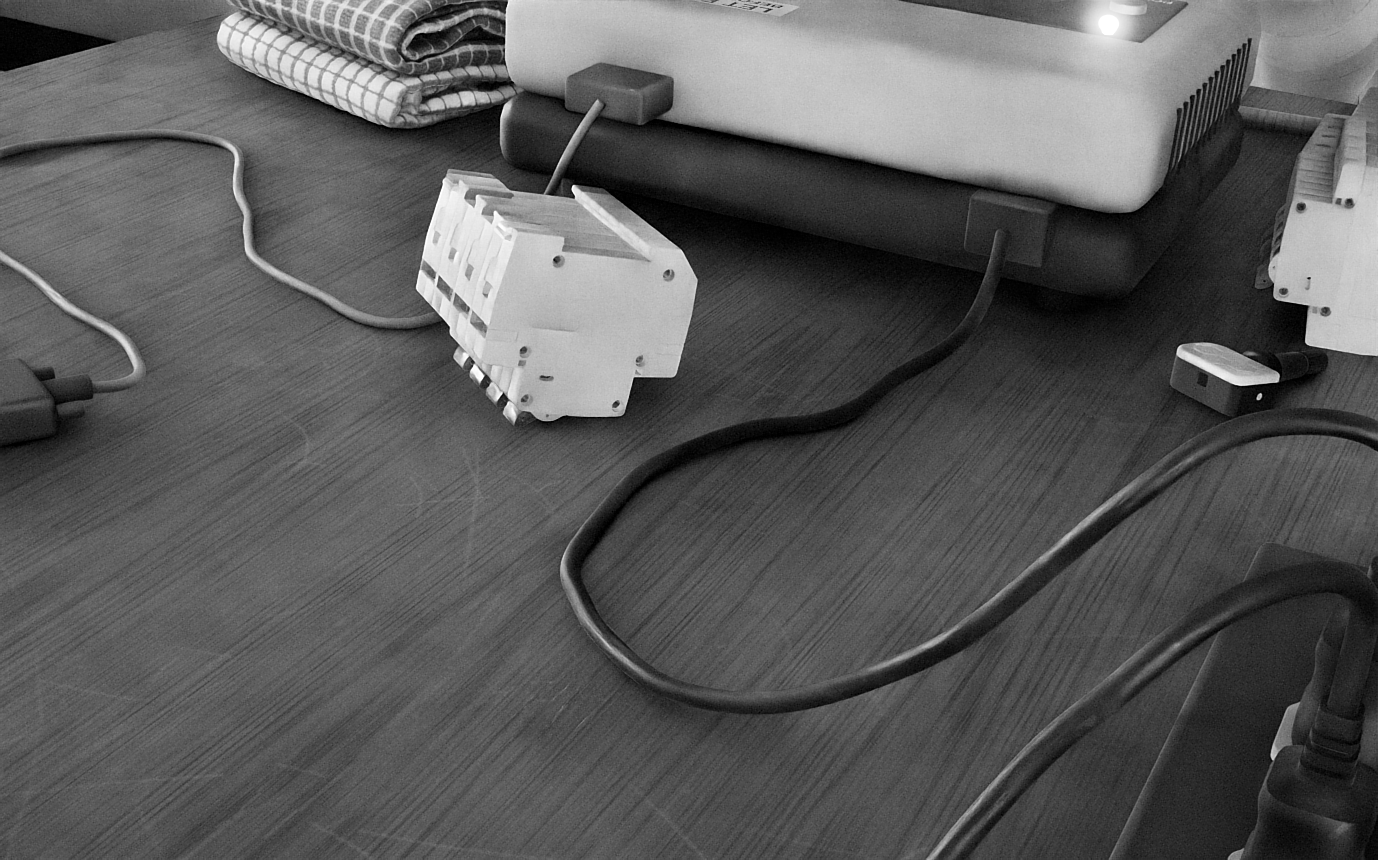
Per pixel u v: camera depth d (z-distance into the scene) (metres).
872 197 0.855
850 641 0.602
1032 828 0.524
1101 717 0.389
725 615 0.611
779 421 0.727
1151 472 0.471
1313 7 1.277
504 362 0.703
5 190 0.910
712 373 0.776
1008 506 0.690
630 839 0.508
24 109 1.020
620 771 0.535
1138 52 0.848
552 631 0.597
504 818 0.513
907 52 0.832
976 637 0.504
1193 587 0.646
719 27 0.862
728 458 0.710
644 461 0.691
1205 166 0.920
